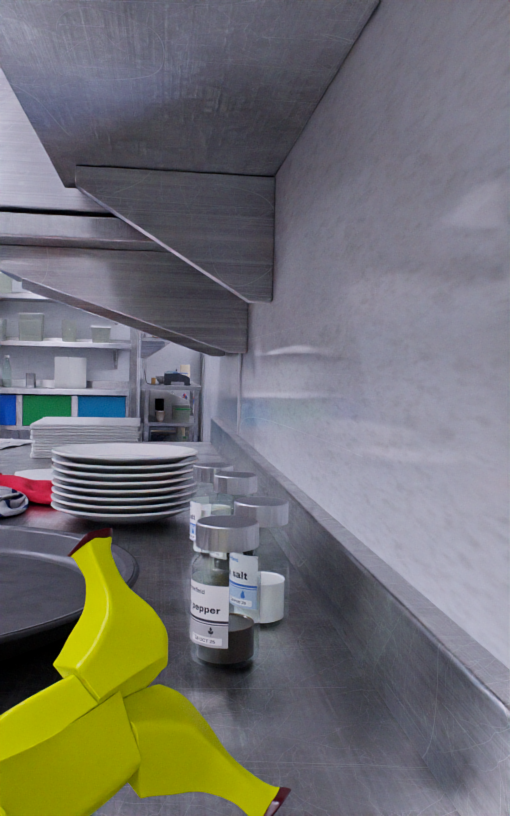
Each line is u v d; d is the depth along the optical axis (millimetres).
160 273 1230
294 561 682
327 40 568
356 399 555
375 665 426
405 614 377
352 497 561
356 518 549
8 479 973
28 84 671
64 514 902
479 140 346
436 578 390
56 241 1153
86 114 748
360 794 319
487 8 340
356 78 571
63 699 270
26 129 1138
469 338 354
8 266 1196
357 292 557
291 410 827
